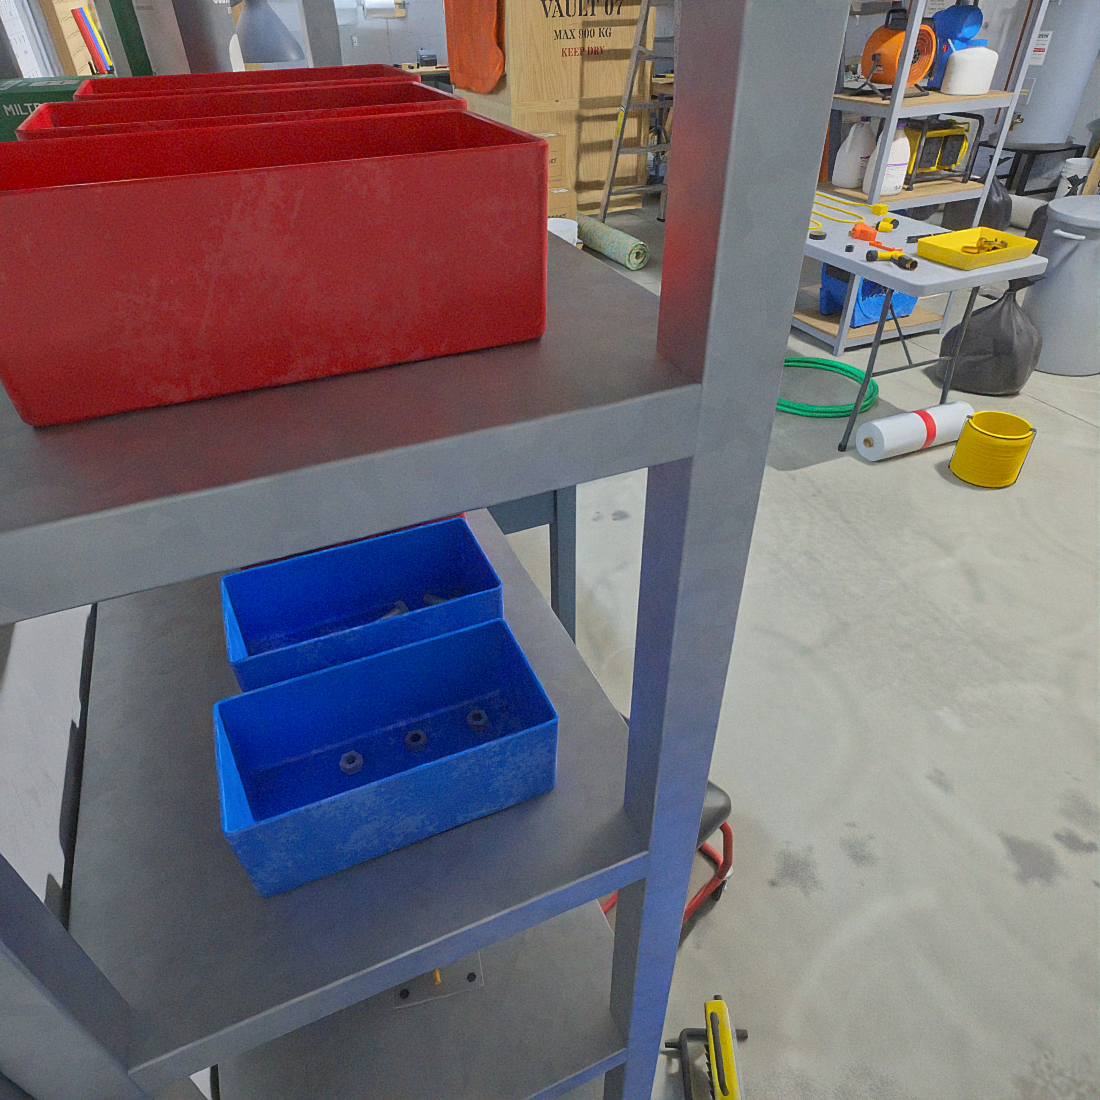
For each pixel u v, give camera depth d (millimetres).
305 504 228
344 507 234
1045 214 5058
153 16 523
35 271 219
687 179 240
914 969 1486
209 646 593
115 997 370
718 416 273
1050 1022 1408
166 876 440
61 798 474
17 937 293
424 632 530
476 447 241
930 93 3469
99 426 246
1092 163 5951
